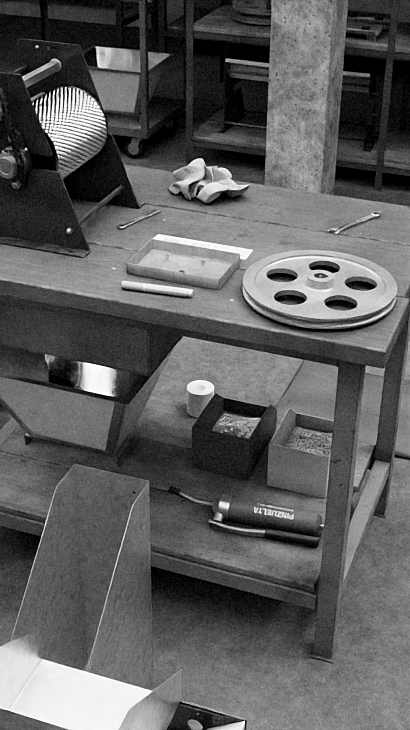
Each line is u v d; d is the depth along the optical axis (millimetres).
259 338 1982
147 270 2133
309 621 2497
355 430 2067
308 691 2312
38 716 1786
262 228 2362
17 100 2124
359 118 5793
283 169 4419
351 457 2098
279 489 2607
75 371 2811
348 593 2580
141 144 5148
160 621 2491
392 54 4545
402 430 3123
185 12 5274
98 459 2705
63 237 2245
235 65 4994
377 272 2106
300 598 2331
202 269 2174
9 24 7580
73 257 2220
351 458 2099
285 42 4155
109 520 2142
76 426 2603
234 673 2354
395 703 2285
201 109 5891
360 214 2440
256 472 2666
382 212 2452
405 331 2547
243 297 2072
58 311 2184
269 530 2431
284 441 2706
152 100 5566
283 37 4148
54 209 2219
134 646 2161
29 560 2668
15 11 7825
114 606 1995
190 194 2499
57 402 2535
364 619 2504
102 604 2272
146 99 4977
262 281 2078
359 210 2460
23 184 2201
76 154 2248
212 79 6410
